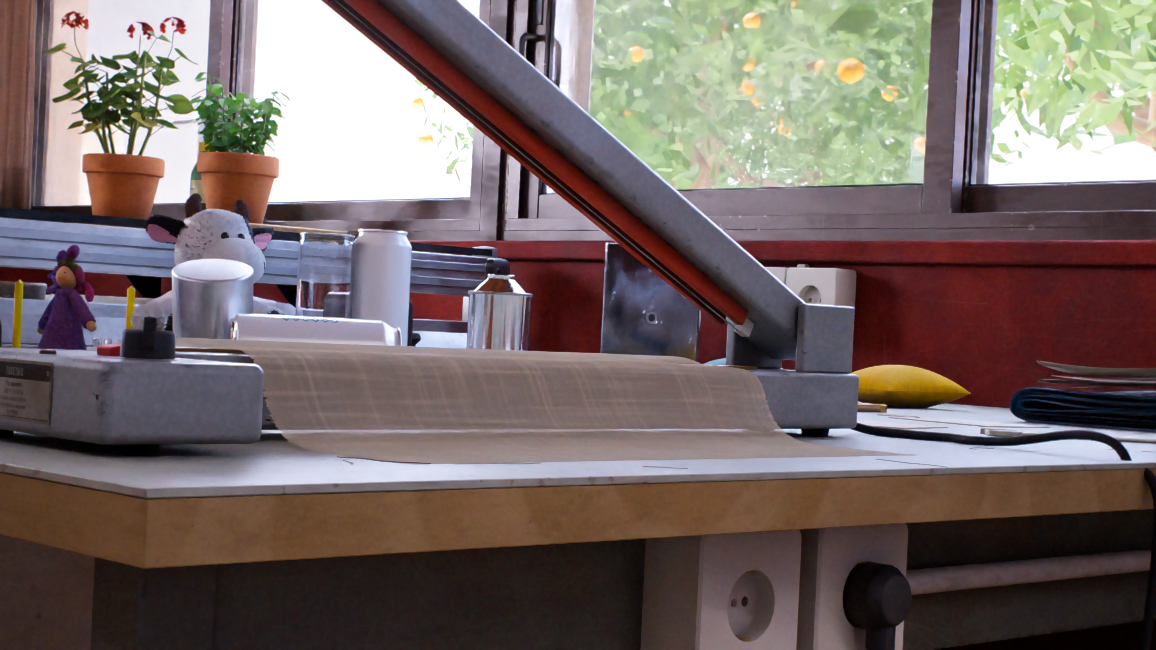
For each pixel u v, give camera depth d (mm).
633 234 1213
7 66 4022
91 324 1936
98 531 724
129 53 3642
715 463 989
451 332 2854
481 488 815
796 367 1302
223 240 2167
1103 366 2206
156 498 704
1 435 939
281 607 871
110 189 3489
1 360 888
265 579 865
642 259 1247
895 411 1903
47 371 856
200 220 2188
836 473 983
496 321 1974
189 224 2193
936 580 1181
